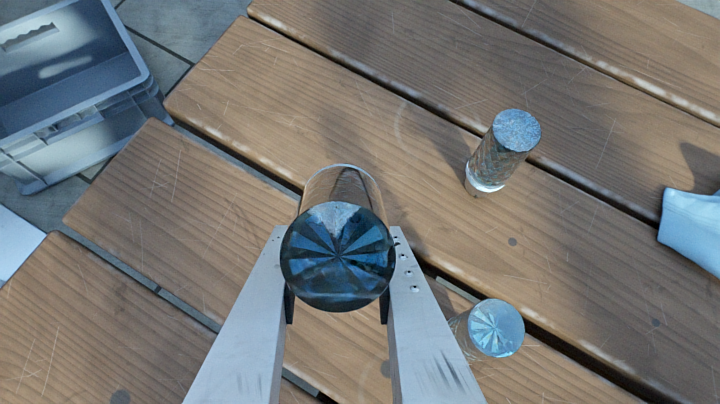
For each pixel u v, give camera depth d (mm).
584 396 345
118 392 337
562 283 375
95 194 390
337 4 469
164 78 1309
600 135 424
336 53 449
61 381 339
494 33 462
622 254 385
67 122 1047
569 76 446
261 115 421
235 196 393
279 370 139
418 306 144
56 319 354
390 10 468
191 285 366
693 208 397
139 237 378
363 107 427
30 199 1172
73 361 344
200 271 370
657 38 465
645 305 370
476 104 432
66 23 1166
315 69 440
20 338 348
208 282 367
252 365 126
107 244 375
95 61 1298
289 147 411
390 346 146
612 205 412
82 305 358
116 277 366
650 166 414
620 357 356
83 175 1199
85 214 384
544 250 384
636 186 407
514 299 369
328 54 454
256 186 397
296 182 404
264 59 443
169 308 360
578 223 393
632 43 462
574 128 426
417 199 397
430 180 403
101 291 362
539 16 471
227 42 448
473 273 375
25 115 1248
